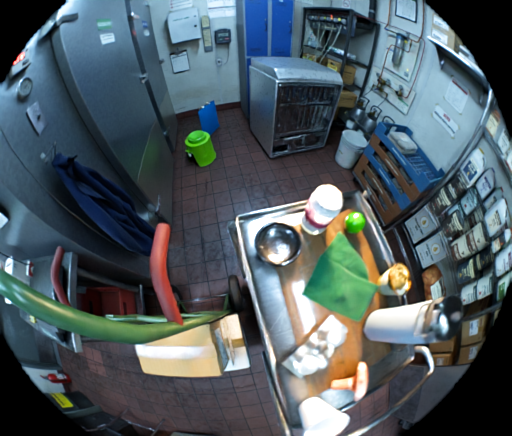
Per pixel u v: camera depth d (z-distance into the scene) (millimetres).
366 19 621
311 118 1485
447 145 651
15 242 243
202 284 1195
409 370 394
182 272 1242
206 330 454
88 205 419
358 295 319
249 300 1130
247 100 2019
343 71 1243
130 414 420
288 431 122
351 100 1618
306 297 342
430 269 857
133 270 782
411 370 374
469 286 304
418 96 765
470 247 360
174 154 1942
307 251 400
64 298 207
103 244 587
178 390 717
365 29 746
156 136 1336
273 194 1588
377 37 760
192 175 1744
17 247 273
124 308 845
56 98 255
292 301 341
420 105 795
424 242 940
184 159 1882
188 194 1620
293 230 397
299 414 177
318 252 397
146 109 1113
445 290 657
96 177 529
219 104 2363
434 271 803
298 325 311
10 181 116
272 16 1024
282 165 1776
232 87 2158
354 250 378
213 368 382
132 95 846
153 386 702
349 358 248
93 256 527
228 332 669
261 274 380
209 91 2133
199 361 393
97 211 450
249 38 1271
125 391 596
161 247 251
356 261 363
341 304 320
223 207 1533
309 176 1693
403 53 613
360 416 382
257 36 1256
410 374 358
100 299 846
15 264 228
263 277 376
